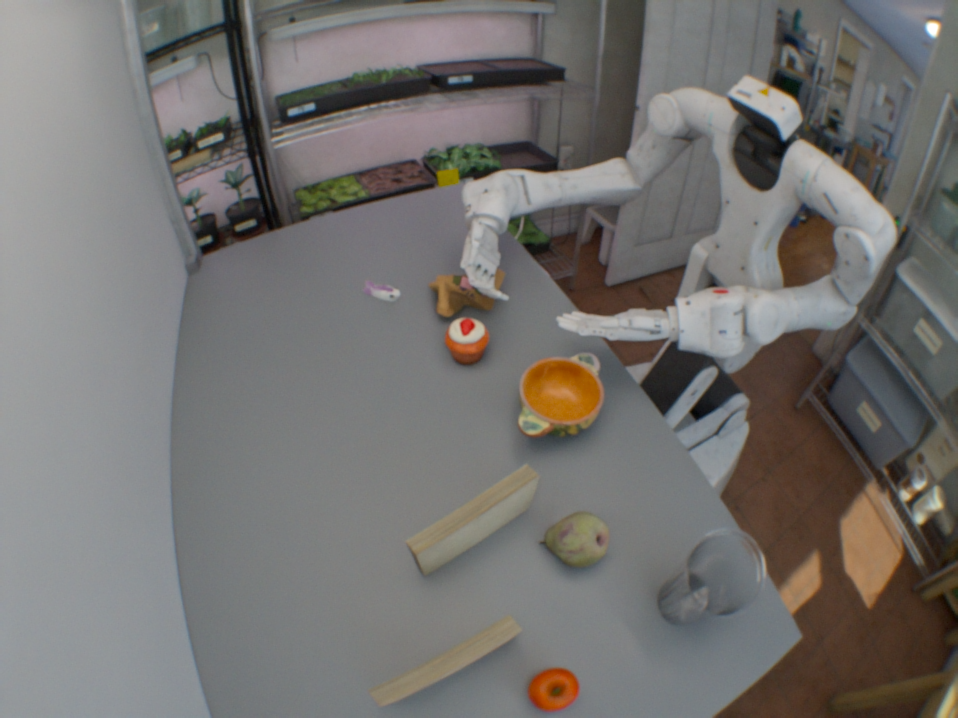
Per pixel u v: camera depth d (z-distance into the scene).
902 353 1.313
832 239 2.815
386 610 0.518
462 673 0.461
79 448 0.374
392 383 0.771
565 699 0.392
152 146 0.760
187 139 1.137
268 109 1.373
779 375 1.815
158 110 1.155
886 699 0.534
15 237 0.273
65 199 0.395
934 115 0.720
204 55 1.100
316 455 0.676
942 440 1.018
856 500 1.327
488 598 0.531
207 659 0.437
